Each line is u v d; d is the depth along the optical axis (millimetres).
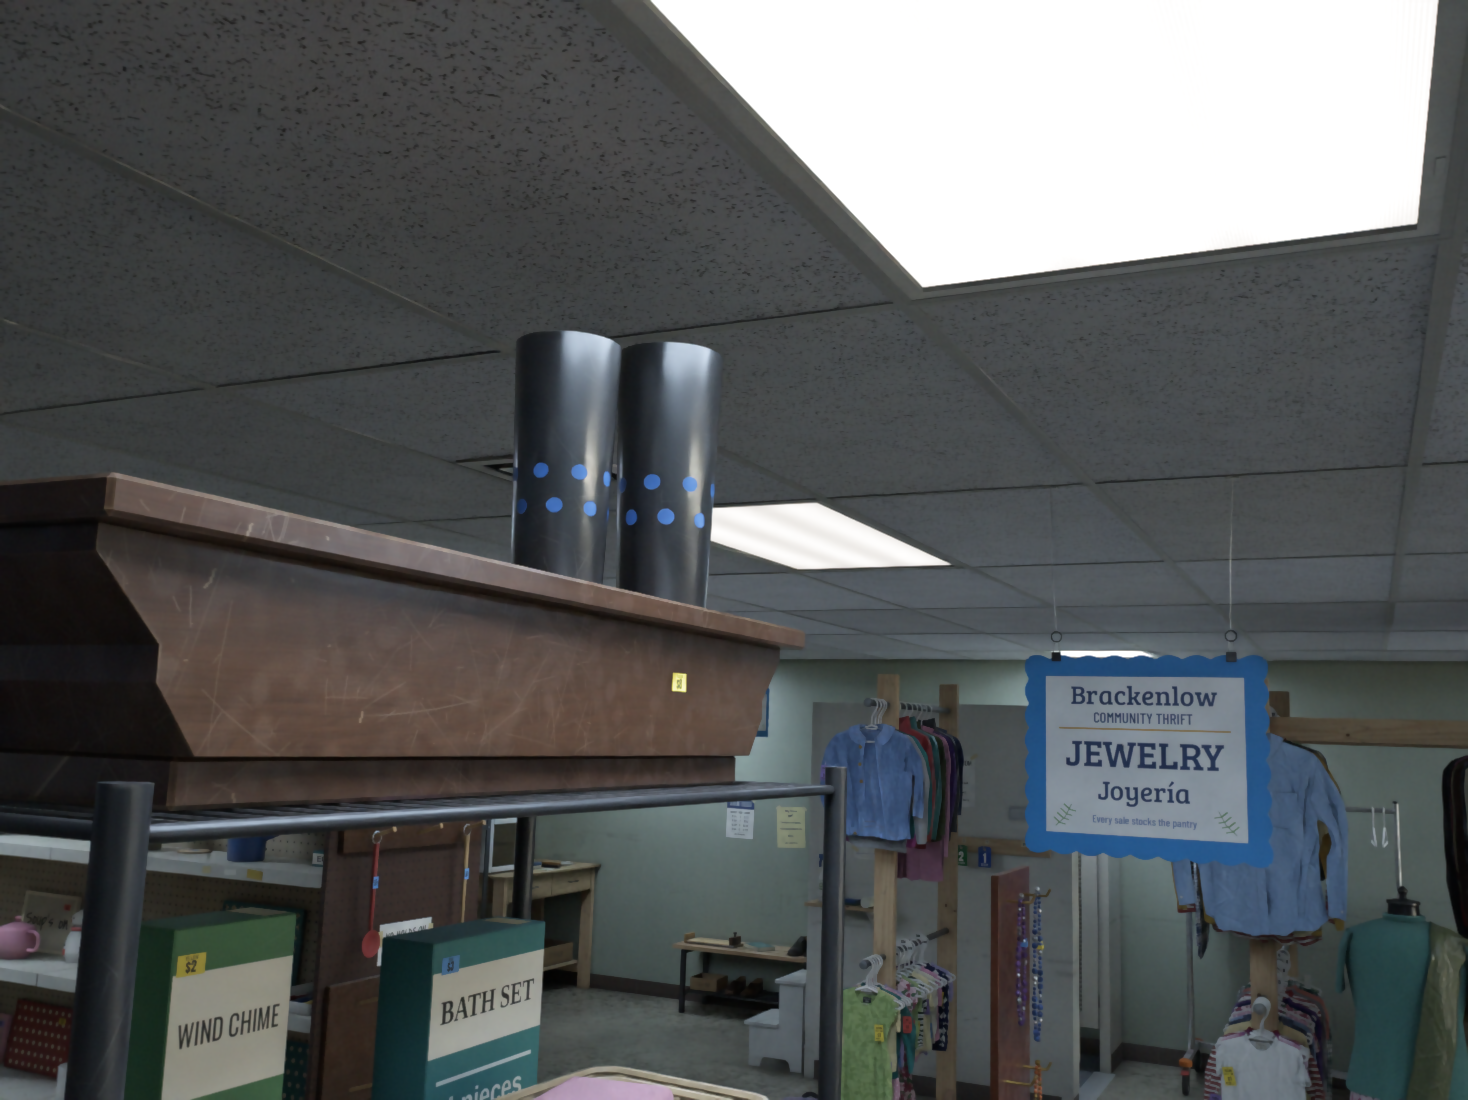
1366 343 1726
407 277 1590
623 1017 8523
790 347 1825
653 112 1146
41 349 1955
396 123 1180
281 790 781
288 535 740
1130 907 7921
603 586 1060
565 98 1125
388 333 1822
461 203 1356
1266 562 3757
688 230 1411
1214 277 1504
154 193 1359
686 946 8761
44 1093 3563
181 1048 1041
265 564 756
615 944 9447
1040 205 1330
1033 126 1161
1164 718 2572
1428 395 1956
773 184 1280
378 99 1136
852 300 1621
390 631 854
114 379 2116
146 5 998
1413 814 7327
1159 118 1139
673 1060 7446
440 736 898
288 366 2009
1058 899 6717
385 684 848
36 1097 3524
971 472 2632
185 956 1047
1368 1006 4224
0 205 1403
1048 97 1108
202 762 728
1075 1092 6586
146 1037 1038
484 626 949
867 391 2042
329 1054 3039
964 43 1026
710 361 1408
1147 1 961
